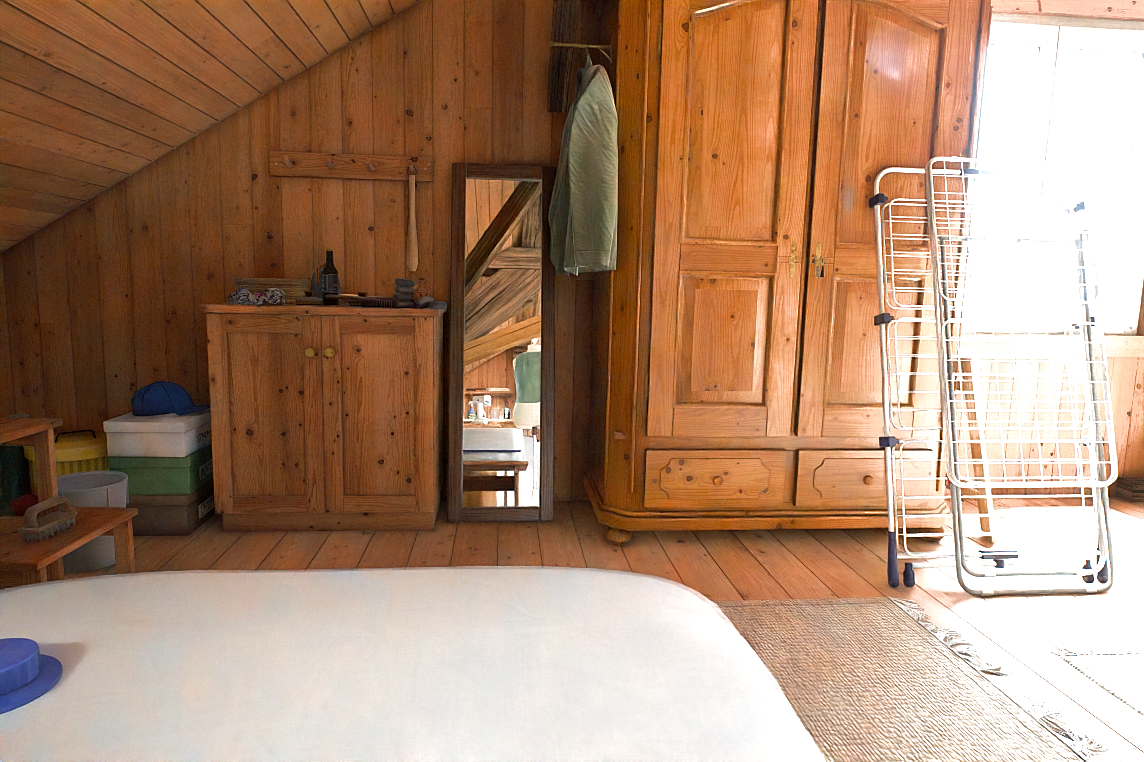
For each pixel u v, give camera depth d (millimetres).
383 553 2368
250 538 2473
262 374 2428
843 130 2301
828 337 2413
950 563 2207
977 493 2616
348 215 2750
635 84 2273
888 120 2316
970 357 2307
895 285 2400
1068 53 2923
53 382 2732
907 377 2448
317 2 2254
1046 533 2232
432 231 2787
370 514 2570
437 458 2645
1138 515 2956
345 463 2494
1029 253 3023
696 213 2301
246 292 2388
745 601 2057
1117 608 2079
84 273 2690
